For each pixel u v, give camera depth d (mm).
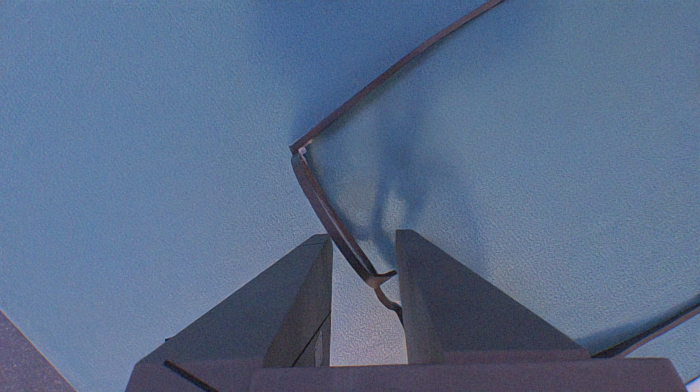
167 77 160
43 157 168
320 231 167
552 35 151
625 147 156
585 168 158
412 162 160
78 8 158
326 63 156
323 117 159
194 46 158
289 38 156
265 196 166
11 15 159
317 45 155
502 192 161
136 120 163
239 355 55
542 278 165
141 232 171
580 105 154
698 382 168
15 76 163
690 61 150
